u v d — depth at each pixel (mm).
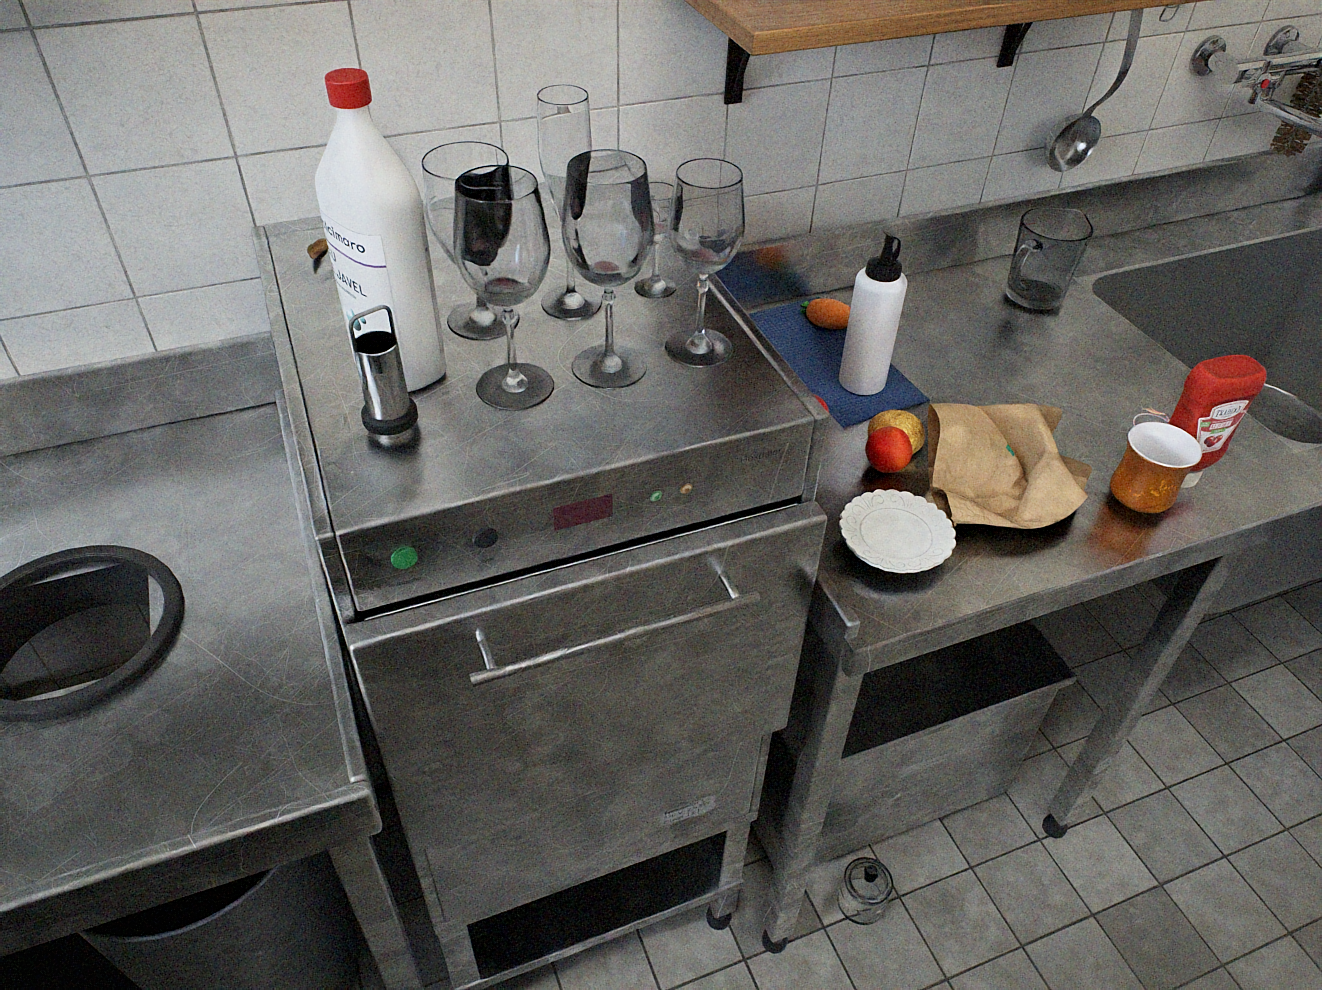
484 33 1121
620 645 993
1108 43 1455
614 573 922
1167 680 2113
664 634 1009
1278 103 1521
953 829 1852
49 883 812
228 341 1231
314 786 906
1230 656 2165
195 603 1057
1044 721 2030
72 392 1193
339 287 900
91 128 1036
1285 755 1987
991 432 1218
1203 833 1859
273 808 867
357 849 1005
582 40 1167
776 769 1610
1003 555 1141
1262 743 2006
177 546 1116
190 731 944
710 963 1664
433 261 1112
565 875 1340
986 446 1206
